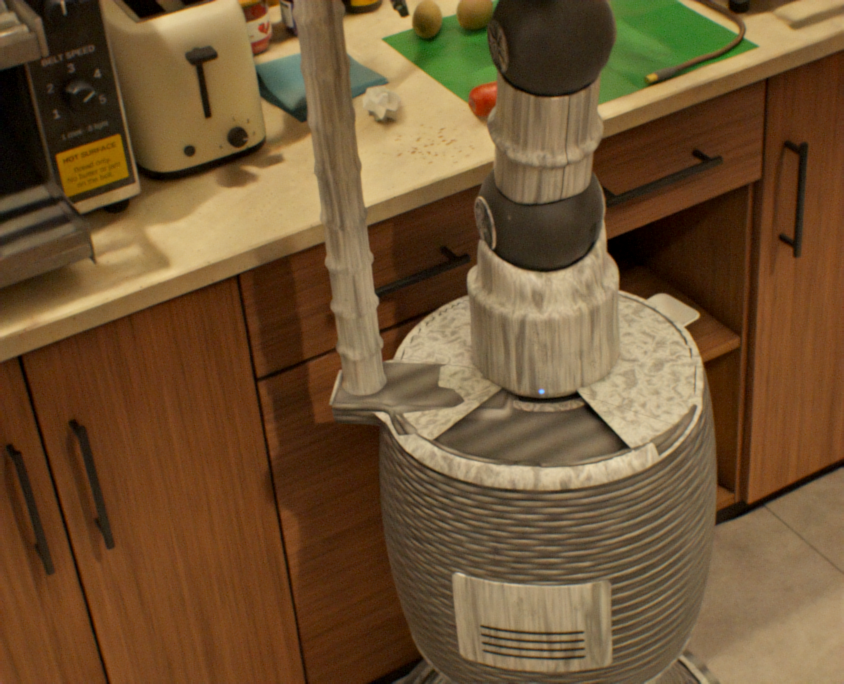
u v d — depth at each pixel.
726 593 2.606
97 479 1.901
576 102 1.561
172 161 1.979
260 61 2.238
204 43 1.925
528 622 1.754
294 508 2.136
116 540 2.012
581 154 1.607
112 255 1.879
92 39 1.810
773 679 2.459
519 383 1.762
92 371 1.875
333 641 2.295
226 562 2.121
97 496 1.913
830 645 2.504
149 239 1.900
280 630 2.231
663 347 1.831
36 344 1.792
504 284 1.713
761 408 2.525
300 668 2.287
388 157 2.007
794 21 2.212
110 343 1.869
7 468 1.881
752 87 2.185
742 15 2.238
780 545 2.682
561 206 1.662
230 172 2.007
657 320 1.875
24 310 1.804
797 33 2.184
